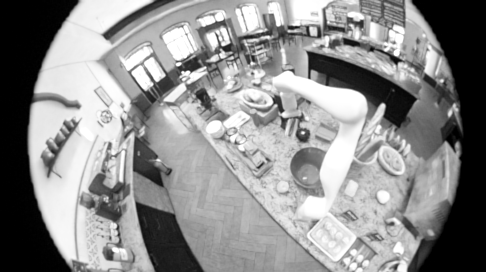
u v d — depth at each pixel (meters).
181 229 1.591
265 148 1.046
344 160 0.303
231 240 1.380
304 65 3.626
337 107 0.265
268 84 1.269
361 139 0.600
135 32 2.748
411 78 0.739
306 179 0.766
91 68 1.608
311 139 0.974
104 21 0.895
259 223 1.453
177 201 1.923
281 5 5.597
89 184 0.823
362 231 0.451
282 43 5.985
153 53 4.050
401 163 0.503
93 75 1.716
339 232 0.484
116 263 0.469
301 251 1.078
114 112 2.358
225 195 1.814
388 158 0.588
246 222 1.500
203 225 1.585
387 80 1.222
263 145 1.069
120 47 2.763
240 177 0.951
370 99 2.077
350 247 0.415
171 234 1.265
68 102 0.695
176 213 1.783
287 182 0.831
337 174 0.317
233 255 1.239
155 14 2.492
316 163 0.820
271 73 3.697
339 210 0.602
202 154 2.420
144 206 1.219
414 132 1.172
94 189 0.853
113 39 2.012
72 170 0.618
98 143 1.442
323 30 5.393
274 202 0.774
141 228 0.900
